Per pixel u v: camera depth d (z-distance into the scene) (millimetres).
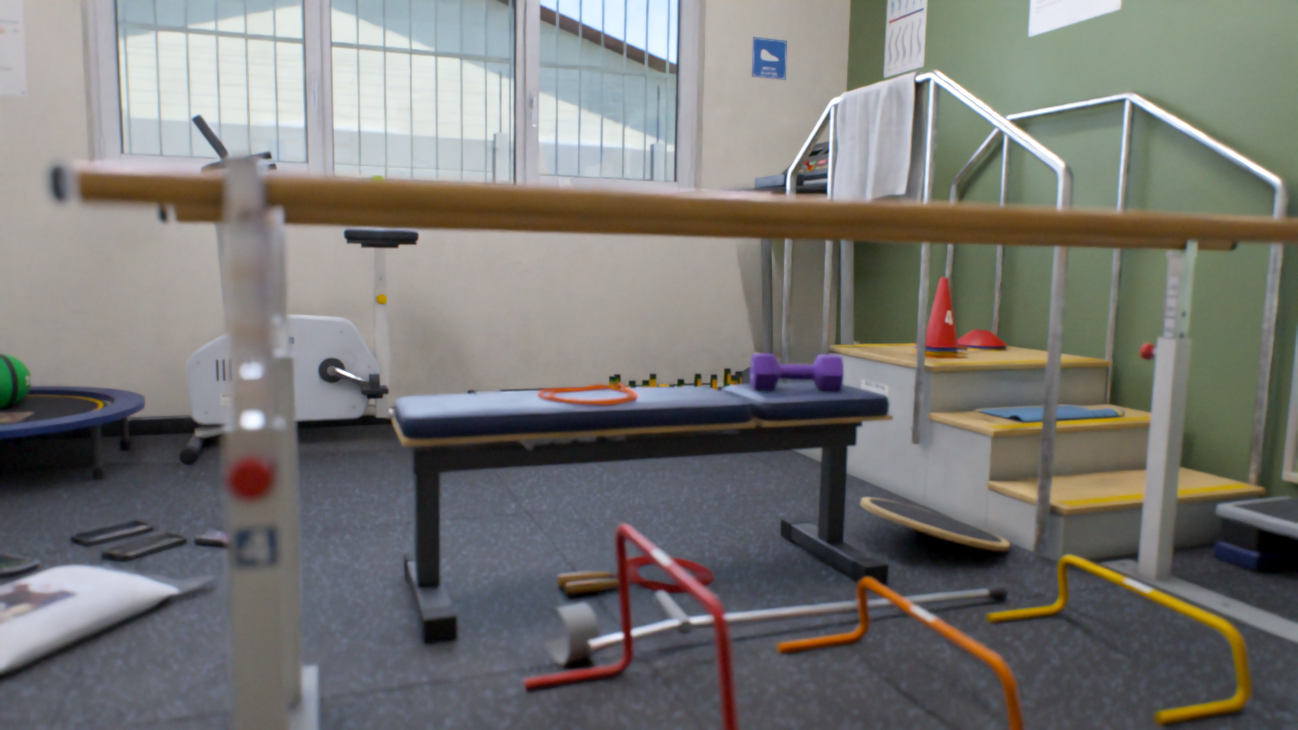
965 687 1654
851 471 3252
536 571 2209
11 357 3121
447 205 927
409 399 1995
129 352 3646
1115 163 3101
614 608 1988
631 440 2088
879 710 1563
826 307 3313
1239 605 2064
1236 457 2716
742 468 3326
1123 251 3078
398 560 2268
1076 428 2666
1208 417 2798
